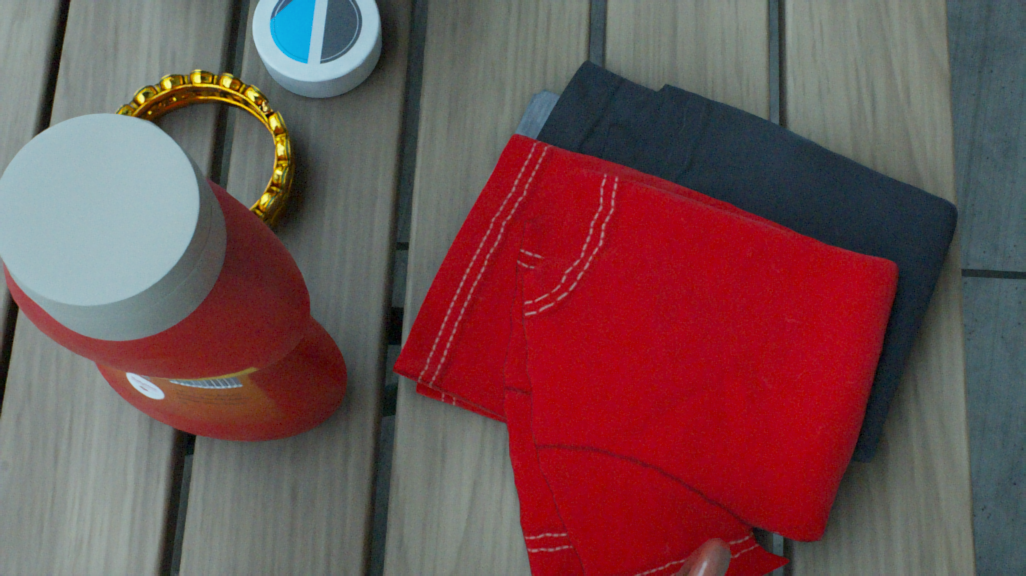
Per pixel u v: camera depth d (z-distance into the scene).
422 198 0.526
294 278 0.381
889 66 0.544
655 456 0.478
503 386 0.495
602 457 0.481
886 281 0.484
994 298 1.292
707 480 0.475
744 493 0.474
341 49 0.525
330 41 0.526
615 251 0.493
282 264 0.377
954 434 0.499
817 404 0.470
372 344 0.508
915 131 0.536
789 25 0.550
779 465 0.471
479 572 0.483
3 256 0.328
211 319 0.358
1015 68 1.365
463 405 0.498
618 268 0.491
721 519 0.478
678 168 0.513
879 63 0.545
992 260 1.304
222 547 0.485
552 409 0.487
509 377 0.493
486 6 0.552
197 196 0.332
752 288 0.488
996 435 1.252
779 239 0.489
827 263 0.487
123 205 0.332
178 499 0.503
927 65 0.545
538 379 0.489
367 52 0.525
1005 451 1.248
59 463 0.494
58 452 0.495
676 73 0.543
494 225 0.510
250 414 0.450
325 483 0.492
